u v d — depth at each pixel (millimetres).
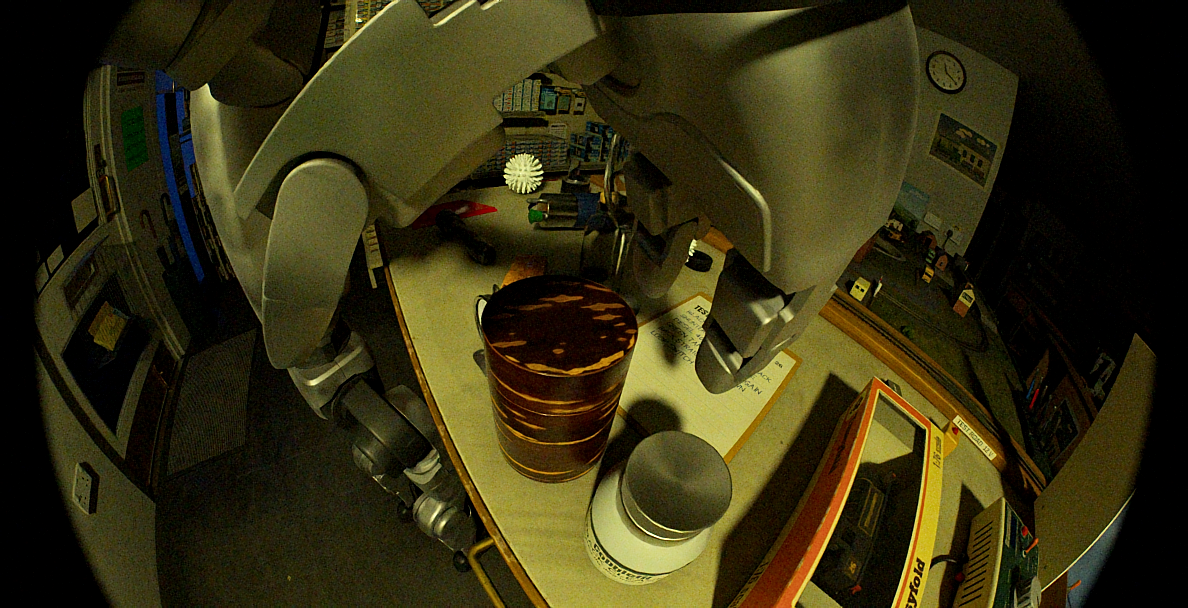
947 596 103
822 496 157
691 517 110
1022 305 1349
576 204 454
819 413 267
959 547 135
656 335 321
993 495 167
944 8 604
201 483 553
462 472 189
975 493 177
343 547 664
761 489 204
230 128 109
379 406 343
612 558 127
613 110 70
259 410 900
